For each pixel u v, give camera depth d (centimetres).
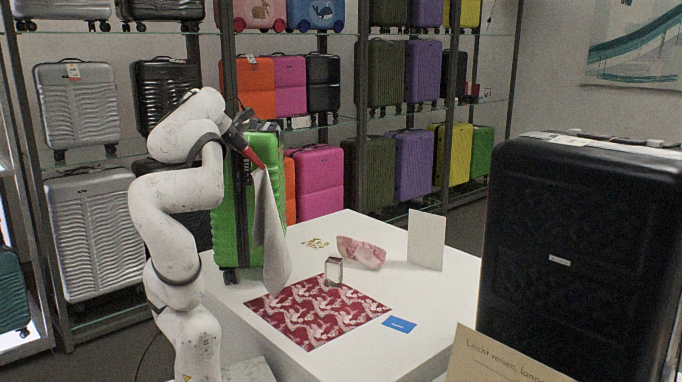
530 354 119.7
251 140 151.2
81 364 280.4
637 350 100.0
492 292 124.3
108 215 300.2
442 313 150.8
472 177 560.8
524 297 117.6
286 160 377.6
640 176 93.5
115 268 310.4
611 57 498.1
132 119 421.2
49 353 290.2
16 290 267.6
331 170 412.8
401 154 469.7
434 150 523.1
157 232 90.0
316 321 146.3
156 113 298.8
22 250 387.5
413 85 453.4
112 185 297.4
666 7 455.0
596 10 500.1
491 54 602.1
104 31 276.1
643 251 95.6
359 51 388.5
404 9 422.5
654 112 482.7
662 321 97.2
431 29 650.7
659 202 91.7
